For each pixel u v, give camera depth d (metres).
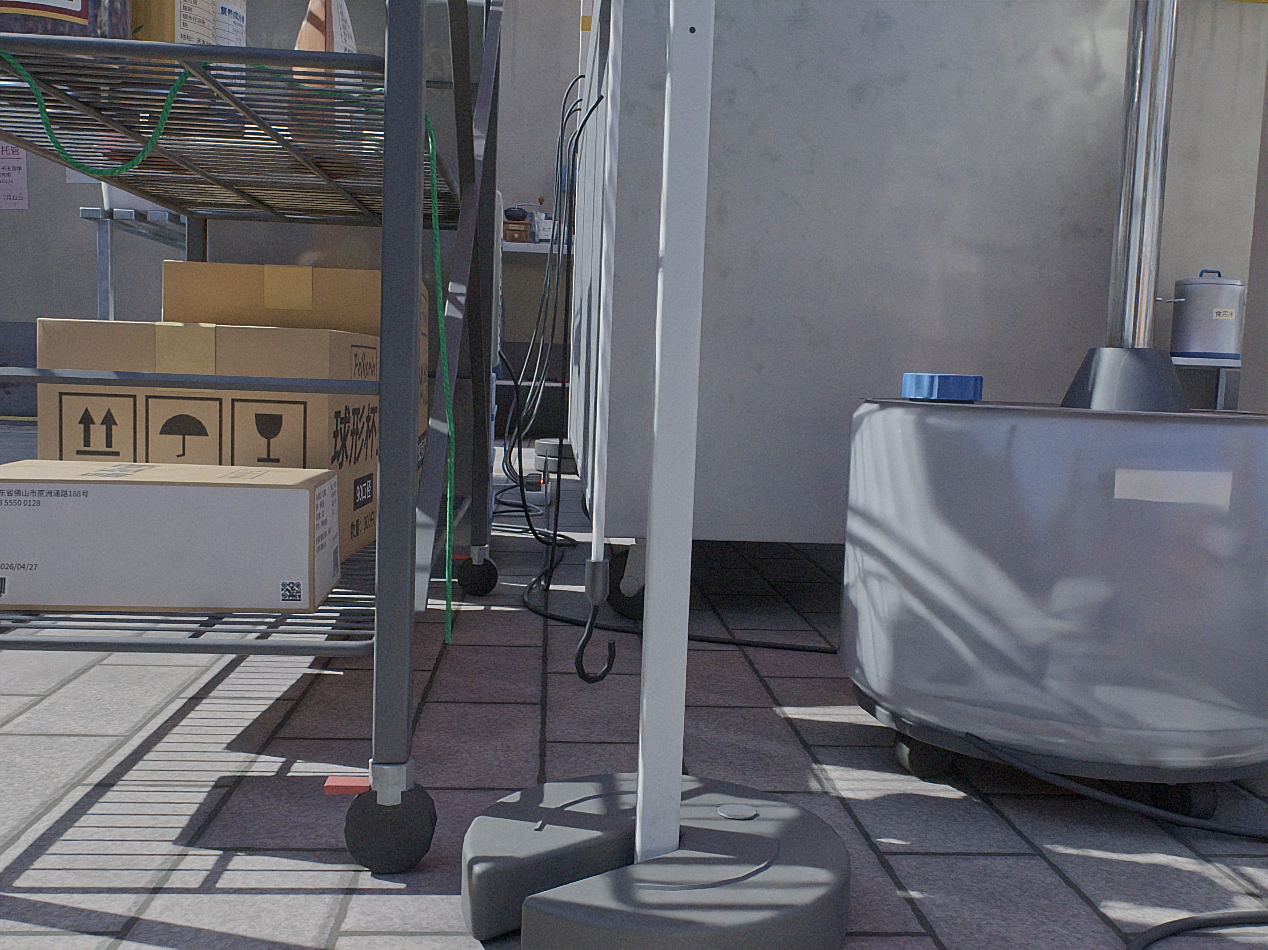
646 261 1.373
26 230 5.099
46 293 5.130
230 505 0.796
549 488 2.746
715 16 1.353
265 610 0.805
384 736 0.715
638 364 1.384
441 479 0.820
